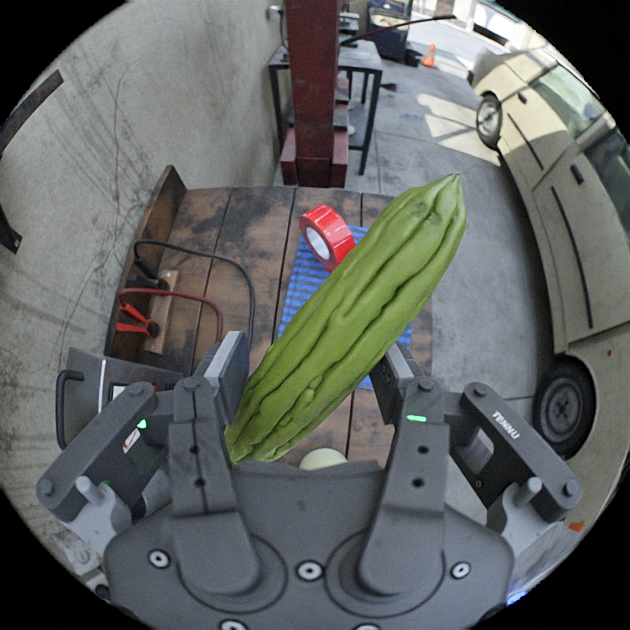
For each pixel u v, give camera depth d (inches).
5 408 5.00
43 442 7.37
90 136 9.26
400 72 84.72
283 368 3.71
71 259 10.82
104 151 11.12
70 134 7.51
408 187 61.28
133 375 11.07
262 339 17.44
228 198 20.78
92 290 13.14
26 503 3.59
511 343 49.51
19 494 3.41
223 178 32.36
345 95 27.30
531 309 51.60
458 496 40.45
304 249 19.00
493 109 55.25
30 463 5.62
